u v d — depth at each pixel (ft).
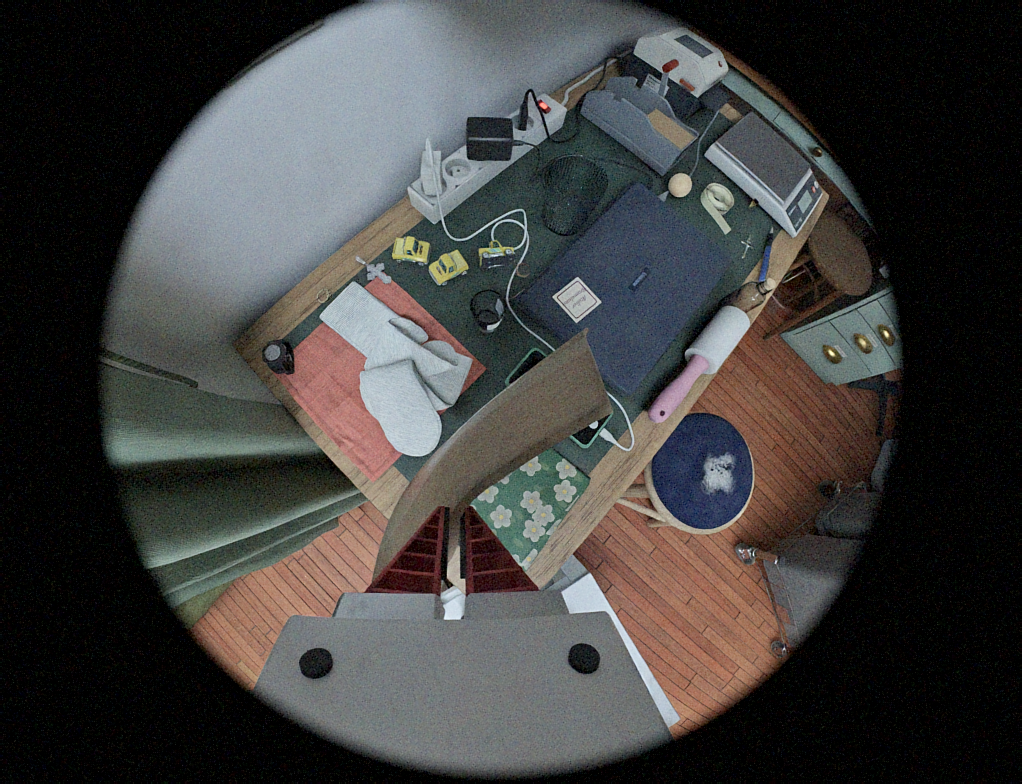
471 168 1.719
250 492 1.313
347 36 0.984
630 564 3.819
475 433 0.543
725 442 2.505
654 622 3.697
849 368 3.895
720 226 1.914
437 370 1.559
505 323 1.696
